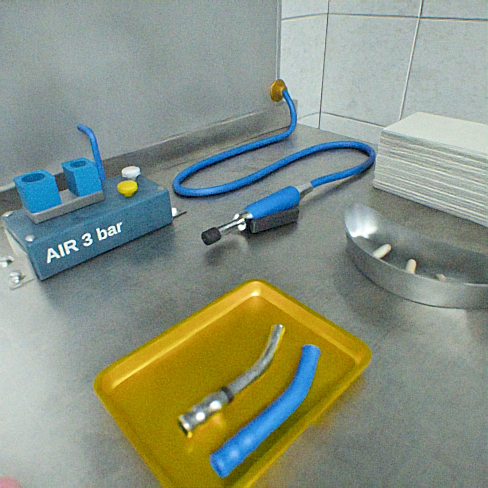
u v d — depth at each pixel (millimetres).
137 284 437
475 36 663
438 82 733
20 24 484
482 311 387
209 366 339
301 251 479
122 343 367
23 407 315
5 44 482
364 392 317
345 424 295
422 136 532
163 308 404
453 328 370
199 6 634
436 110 755
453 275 422
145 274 451
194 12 632
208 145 737
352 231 496
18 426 302
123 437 292
